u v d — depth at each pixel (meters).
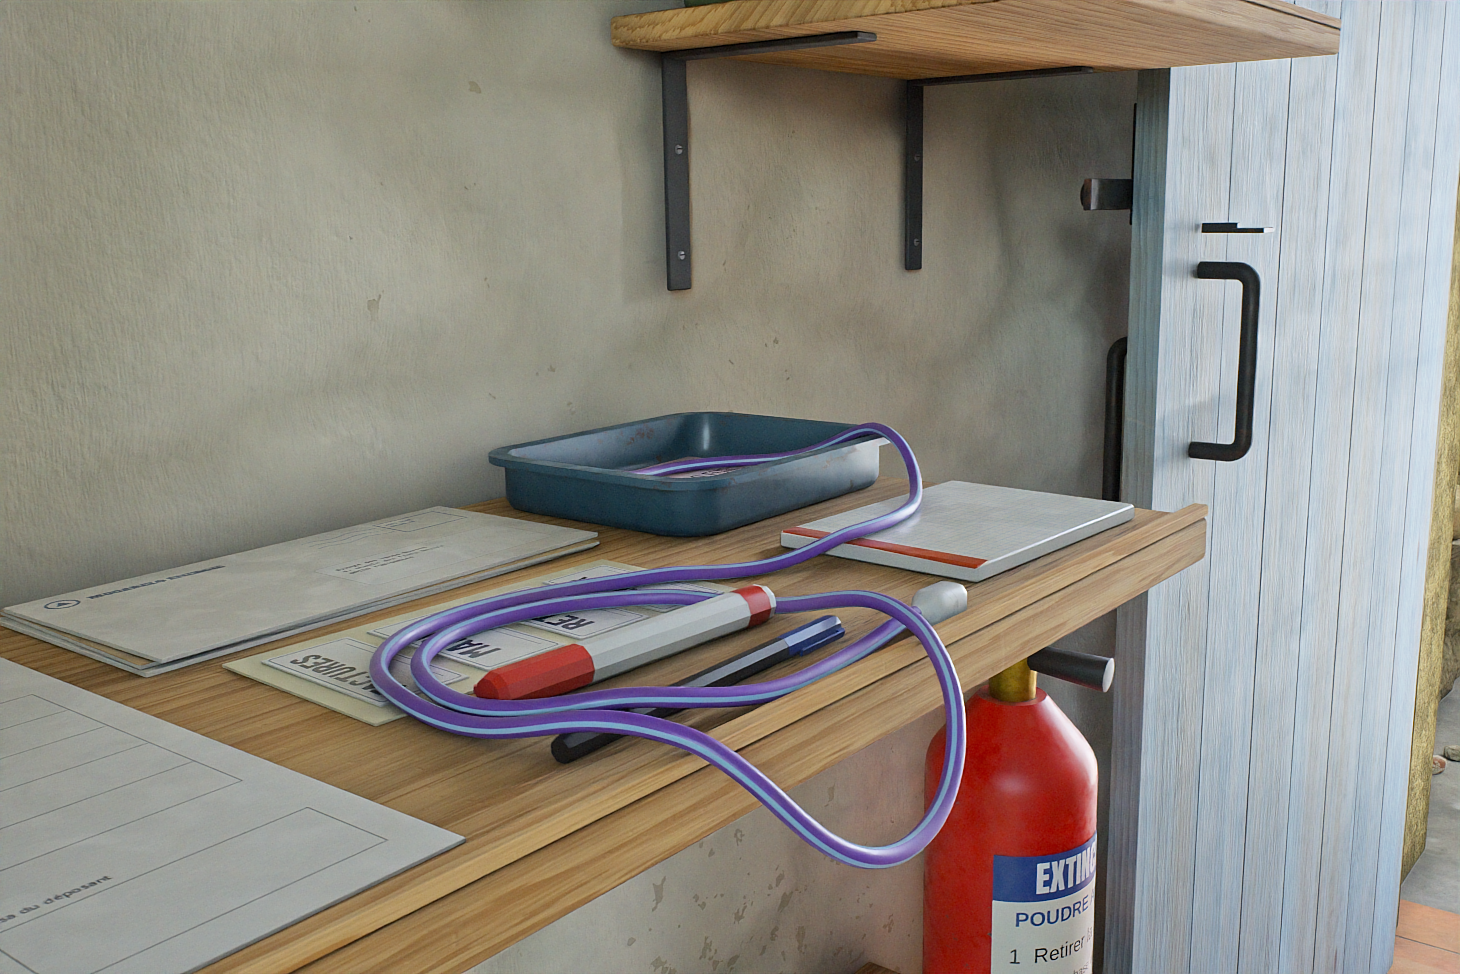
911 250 1.050
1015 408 1.233
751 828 0.993
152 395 0.600
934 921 0.893
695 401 0.888
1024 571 0.585
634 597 0.532
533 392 0.790
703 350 0.893
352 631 0.513
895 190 1.038
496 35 0.739
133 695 0.452
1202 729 1.184
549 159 0.771
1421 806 2.209
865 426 0.759
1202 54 0.881
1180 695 1.132
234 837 0.345
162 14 0.588
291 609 0.526
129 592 0.553
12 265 0.557
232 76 0.621
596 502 0.675
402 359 0.714
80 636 0.501
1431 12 1.516
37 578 0.575
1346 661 1.534
